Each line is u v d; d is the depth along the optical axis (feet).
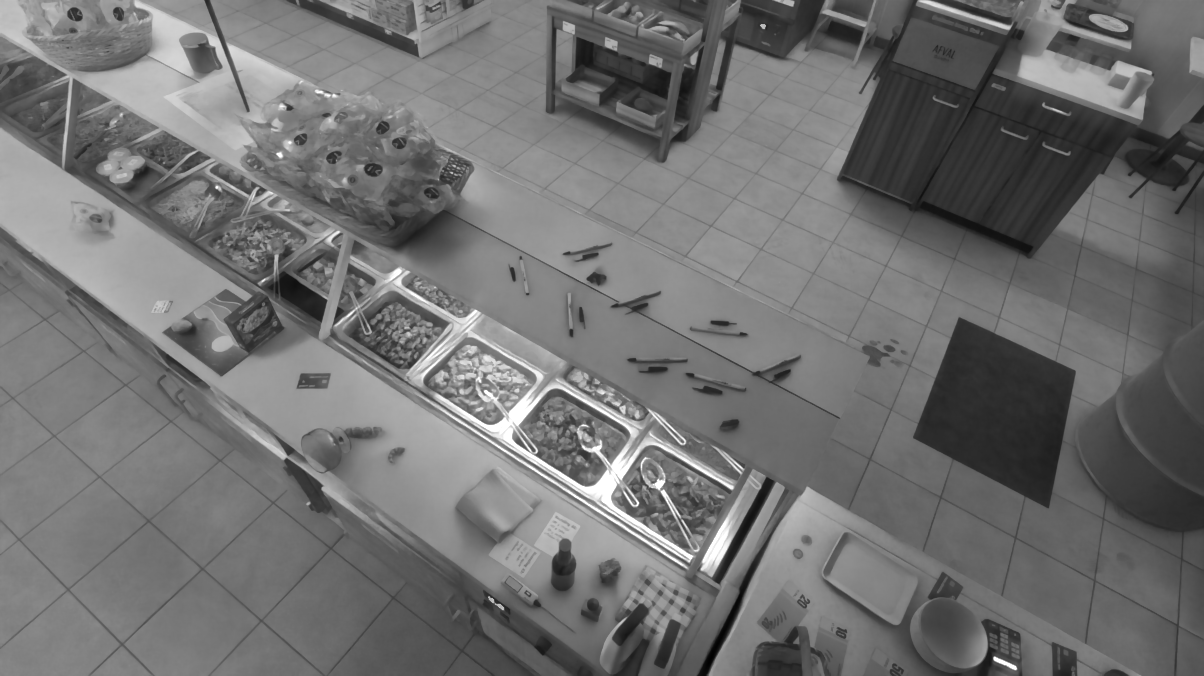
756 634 4.628
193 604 7.214
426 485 5.449
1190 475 7.951
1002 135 10.912
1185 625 7.858
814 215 12.393
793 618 4.715
